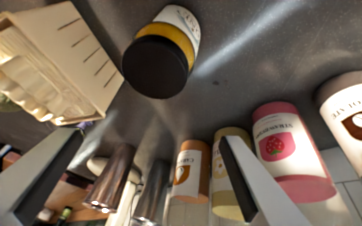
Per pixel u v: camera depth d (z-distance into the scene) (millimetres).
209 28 235
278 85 280
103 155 601
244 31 230
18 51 198
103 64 281
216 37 242
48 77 223
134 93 352
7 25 209
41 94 217
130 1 228
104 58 286
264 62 256
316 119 318
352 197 301
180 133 425
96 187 407
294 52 239
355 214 287
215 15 222
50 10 209
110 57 298
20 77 198
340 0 190
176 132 425
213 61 270
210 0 211
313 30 215
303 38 224
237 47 247
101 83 269
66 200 1233
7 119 531
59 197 1197
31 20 185
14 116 509
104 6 238
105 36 271
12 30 177
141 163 595
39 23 193
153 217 425
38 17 193
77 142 64
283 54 243
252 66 264
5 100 308
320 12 201
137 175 648
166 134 439
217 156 335
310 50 233
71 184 896
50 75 219
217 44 249
